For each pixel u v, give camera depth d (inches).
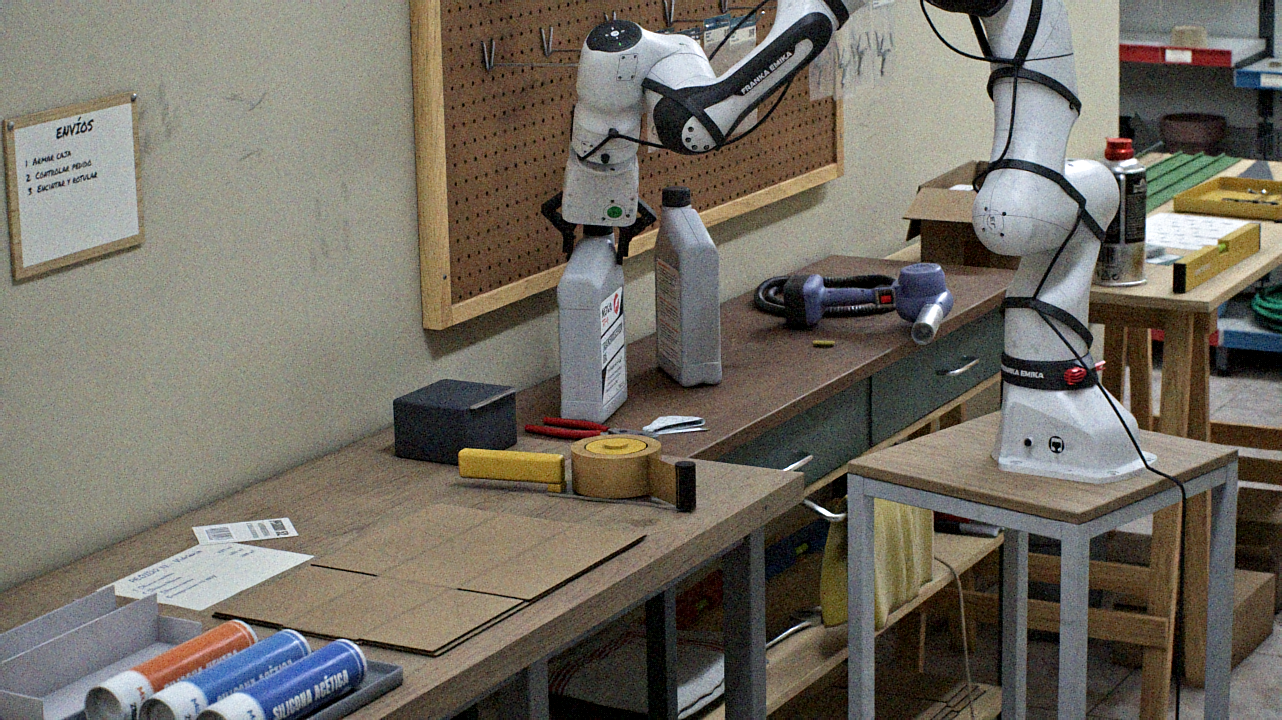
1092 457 140.46
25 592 117.97
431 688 105.74
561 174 154.85
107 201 121.94
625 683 150.56
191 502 129.66
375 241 141.16
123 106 122.29
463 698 107.82
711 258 153.19
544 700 116.51
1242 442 235.22
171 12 125.00
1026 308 141.53
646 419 148.21
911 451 146.49
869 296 166.91
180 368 128.05
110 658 108.64
